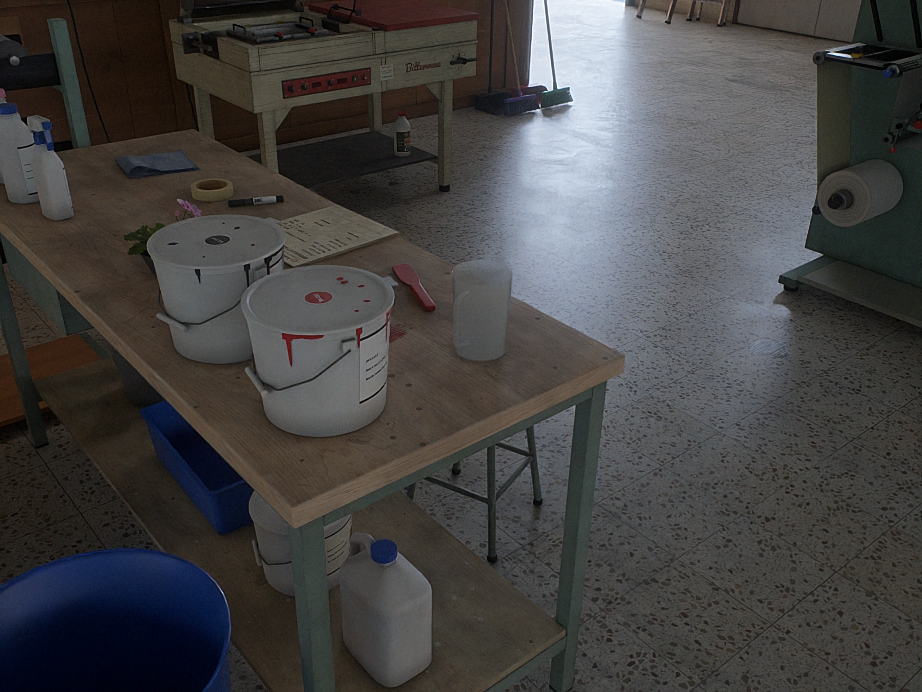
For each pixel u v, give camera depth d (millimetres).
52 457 2830
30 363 3209
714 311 3795
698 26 9552
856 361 3451
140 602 1658
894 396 3239
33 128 2073
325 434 1402
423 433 1420
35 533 2527
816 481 2799
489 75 6473
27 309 3689
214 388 1523
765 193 5078
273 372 1359
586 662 2167
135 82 4989
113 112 4976
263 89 4012
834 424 3075
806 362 3437
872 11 3540
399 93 6148
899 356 3492
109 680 1726
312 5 4718
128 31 4861
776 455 2913
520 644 1928
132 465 2443
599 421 1719
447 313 1779
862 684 2132
